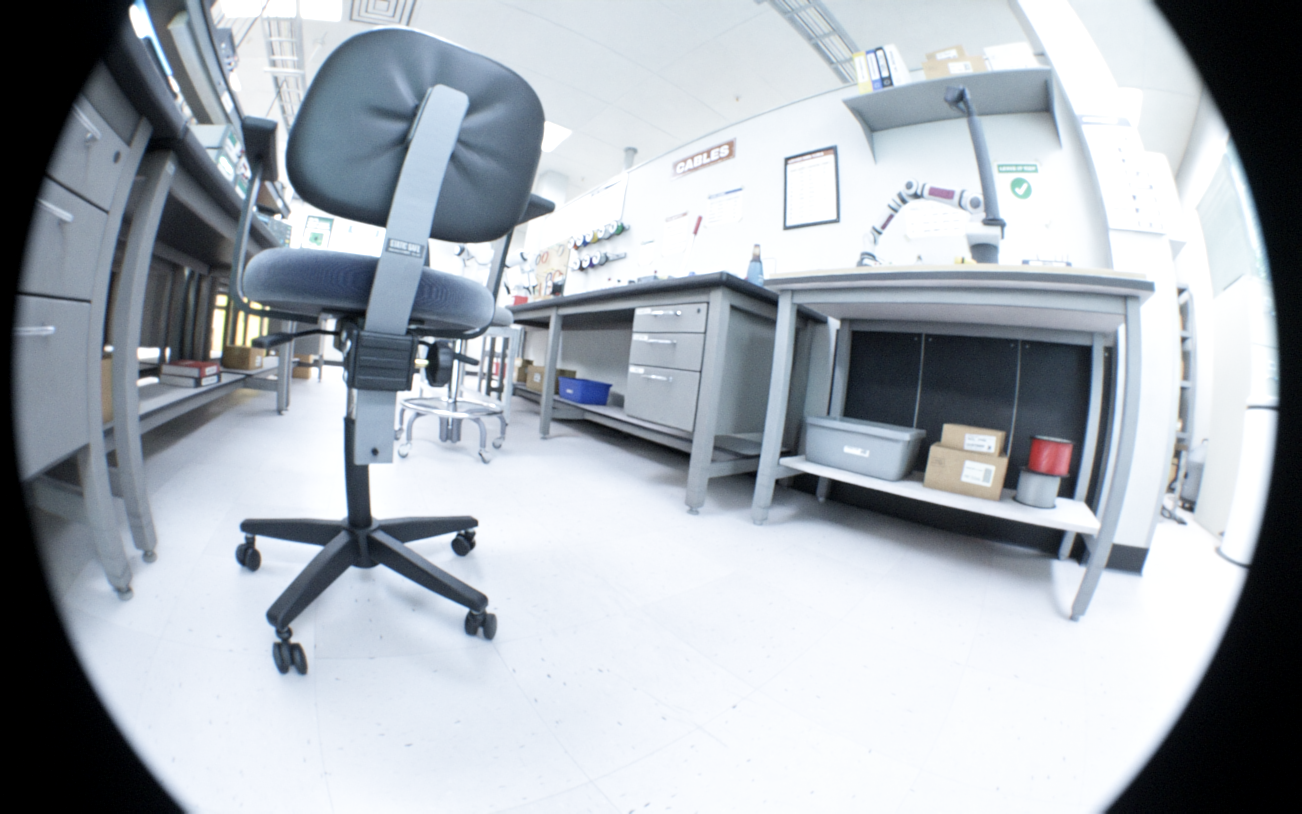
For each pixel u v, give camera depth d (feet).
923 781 0.710
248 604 1.163
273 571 1.556
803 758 1.047
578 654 1.784
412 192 1.288
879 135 4.737
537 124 1.804
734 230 7.100
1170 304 1.342
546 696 1.413
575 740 1.161
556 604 2.254
